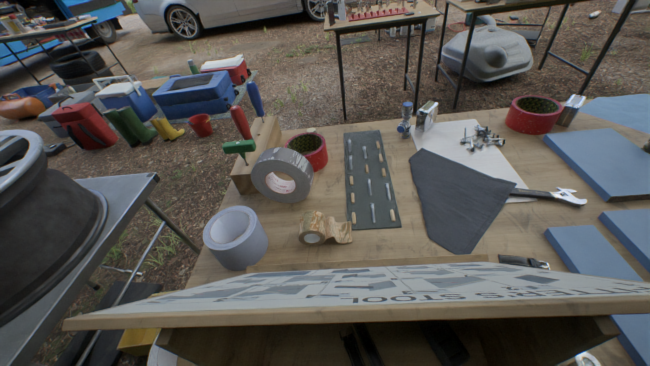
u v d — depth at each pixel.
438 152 0.695
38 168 0.616
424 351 0.380
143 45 5.707
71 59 3.955
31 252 0.580
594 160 0.585
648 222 0.462
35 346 0.538
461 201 0.564
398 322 0.412
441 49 2.454
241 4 4.995
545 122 0.674
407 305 0.169
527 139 0.693
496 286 0.214
